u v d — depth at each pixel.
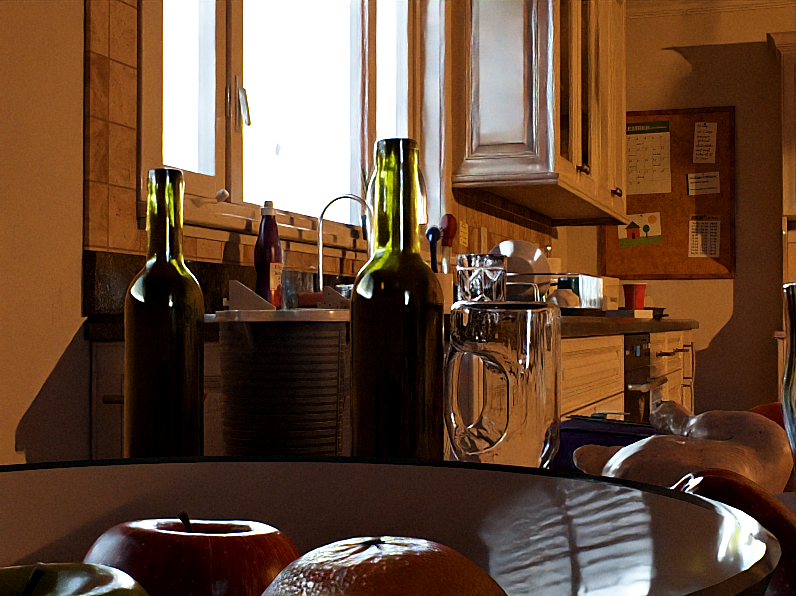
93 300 1.926
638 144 5.849
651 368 3.867
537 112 3.865
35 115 1.815
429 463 0.450
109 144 1.989
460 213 4.050
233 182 2.592
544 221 5.388
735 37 5.733
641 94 5.860
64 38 1.888
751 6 5.703
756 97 5.699
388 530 0.444
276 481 0.460
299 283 2.713
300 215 2.975
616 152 5.145
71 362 1.900
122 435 1.928
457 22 3.956
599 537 0.391
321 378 1.018
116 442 1.932
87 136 1.936
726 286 5.722
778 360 5.215
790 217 5.447
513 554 0.416
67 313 1.891
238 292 2.025
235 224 2.354
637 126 5.853
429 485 0.446
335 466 0.460
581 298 3.387
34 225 1.811
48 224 1.845
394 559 0.293
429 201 3.863
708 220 5.742
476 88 3.935
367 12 3.415
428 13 3.877
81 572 0.302
